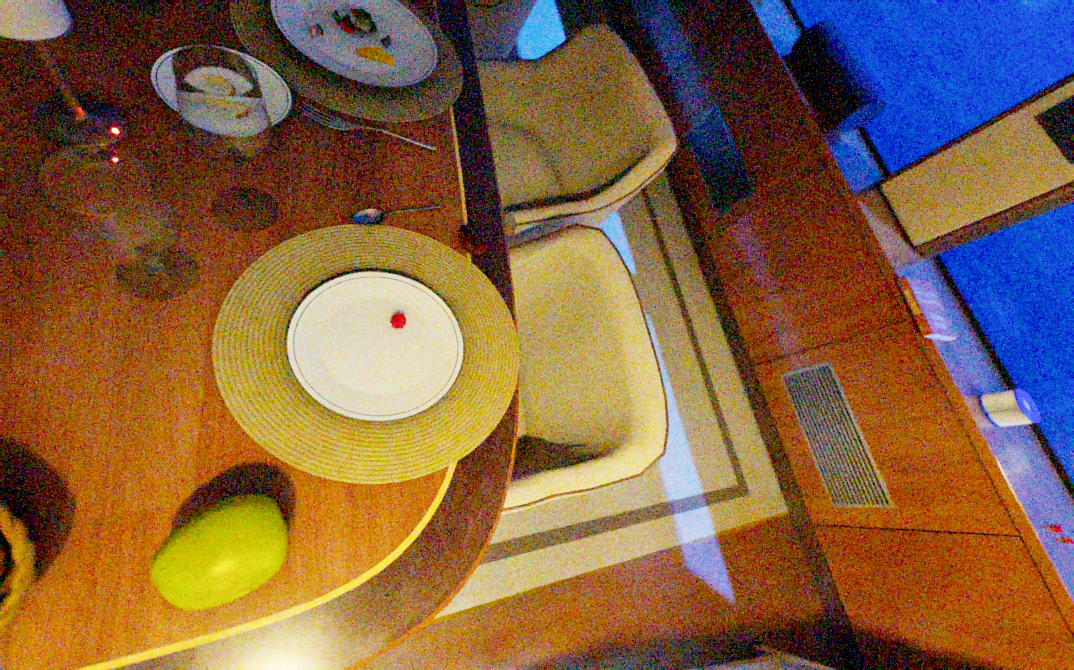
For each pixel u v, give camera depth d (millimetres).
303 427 474
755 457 1785
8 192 448
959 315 1469
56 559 362
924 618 1338
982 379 1348
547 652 1174
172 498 408
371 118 681
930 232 1479
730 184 1944
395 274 572
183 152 540
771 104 1774
